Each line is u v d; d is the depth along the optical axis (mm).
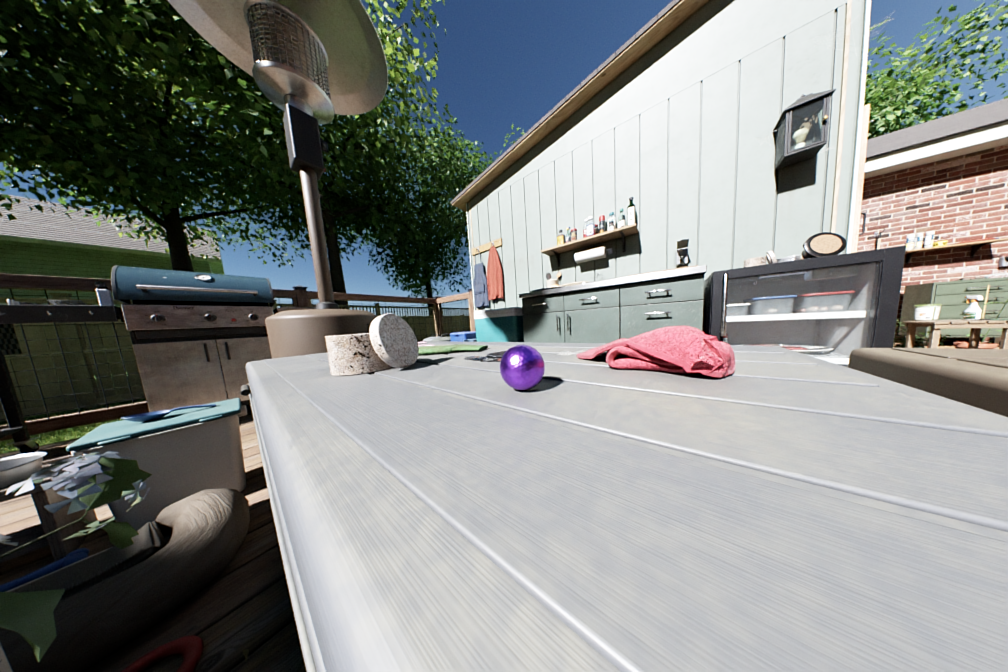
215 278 1620
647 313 1351
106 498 269
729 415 128
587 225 1956
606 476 85
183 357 1467
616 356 262
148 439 700
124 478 274
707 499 71
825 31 1182
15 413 1234
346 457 112
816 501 68
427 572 57
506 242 2725
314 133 1003
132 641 443
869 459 84
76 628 380
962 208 2774
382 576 57
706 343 191
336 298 2661
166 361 1416
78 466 249
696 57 1509
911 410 119
